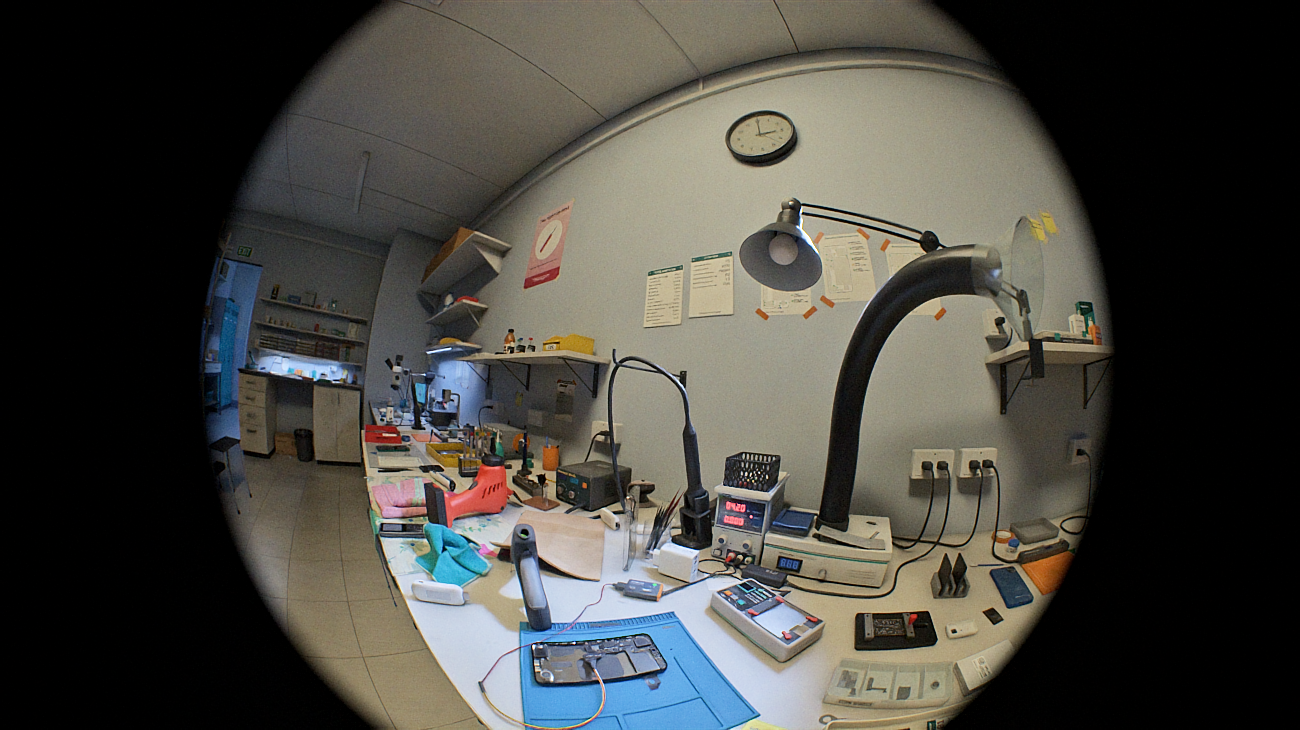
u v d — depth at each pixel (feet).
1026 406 1.148
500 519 2.070
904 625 0.710
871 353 1.494
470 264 6.660
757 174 2.919
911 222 1.949
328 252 6.375
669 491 3.110
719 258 3.089
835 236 2.408
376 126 3.090
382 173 4.768
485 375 5.817
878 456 2.027
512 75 3.234
